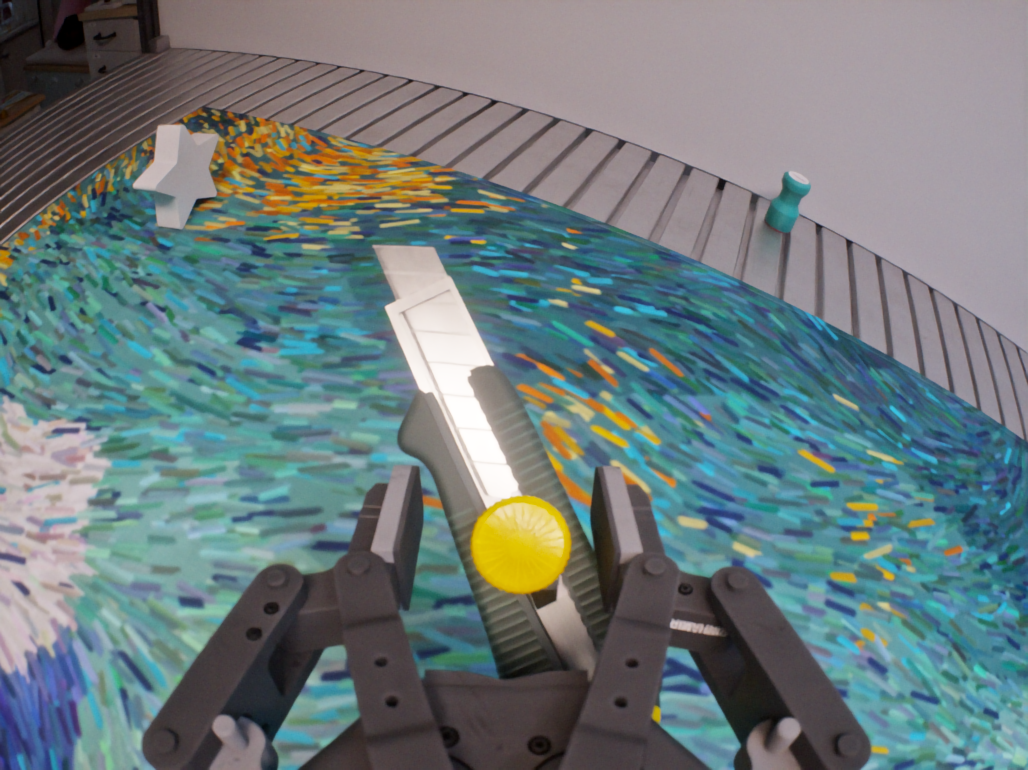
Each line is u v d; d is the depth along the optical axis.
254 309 0.350
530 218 0.450
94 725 0.173
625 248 0.441
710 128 0.524
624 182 0.514
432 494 0.285
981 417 0.384
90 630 0.203
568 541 0.144
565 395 0.337
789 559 0.283
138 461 0.267
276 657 0.117
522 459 0.157
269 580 0.113
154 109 0.558
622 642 0.097
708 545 0.284
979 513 0.316
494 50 0.561
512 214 0.450
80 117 0.545
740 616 0.107
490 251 0.415
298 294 0.363
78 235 0.383
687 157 0.559
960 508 0.317
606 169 0.526
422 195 0.454
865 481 0.323
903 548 0.293
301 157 0.480
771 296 0.432
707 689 0.233
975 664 0.238
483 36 0.553
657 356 0.368
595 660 0.155
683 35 0.466
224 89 0.589
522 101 0.595
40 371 0.291
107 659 0.197
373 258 0.395
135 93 0.589
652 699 0.086
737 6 0.419
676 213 0.492
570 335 0.369
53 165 0.462
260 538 0.255
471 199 0.458
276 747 0.193
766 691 0.093
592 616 0.147
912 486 0.325
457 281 0.389
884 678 0.237
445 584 0.255
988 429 0.376
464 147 0.519
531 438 0.158
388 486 0.148
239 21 0.645
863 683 0.235
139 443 0.274
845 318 0.434
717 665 0.117
